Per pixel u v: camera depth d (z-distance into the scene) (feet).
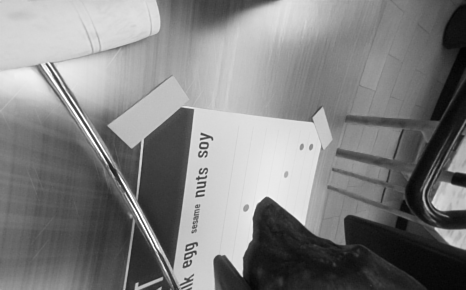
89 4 0.316
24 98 0.372
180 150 0.530
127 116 0.448
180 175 0.545
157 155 0.500
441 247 0.200
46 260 0.437
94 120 0.424
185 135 0.529
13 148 0.378
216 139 0.583
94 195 0.452
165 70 0.476
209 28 0.513
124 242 0.508
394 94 8.192
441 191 1.991
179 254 0.595
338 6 0.747
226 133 0.598
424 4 7.655
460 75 10.034
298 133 0.778
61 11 0.302
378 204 4.104
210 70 0.535
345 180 7.731
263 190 0.738
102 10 0.325
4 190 0.384
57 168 0.411
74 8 0.309
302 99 0.755
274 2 0.602
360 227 0.244
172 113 0.497
